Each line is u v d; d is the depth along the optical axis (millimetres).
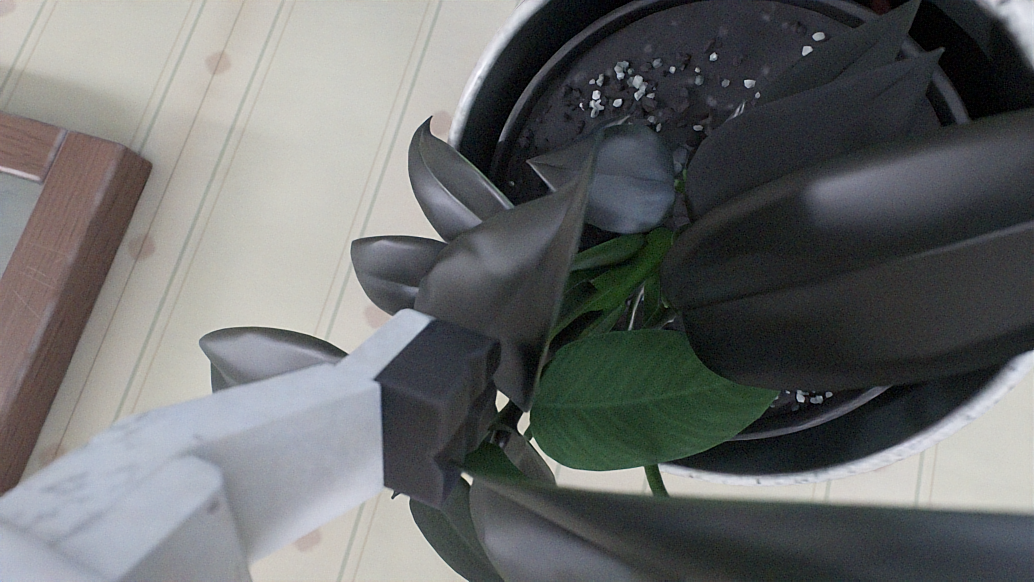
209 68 285
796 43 107
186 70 285
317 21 291
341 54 288
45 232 242
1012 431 256
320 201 273
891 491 250
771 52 109
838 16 100
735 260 74
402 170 276
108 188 250
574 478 250
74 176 247
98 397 254
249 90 283
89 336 259
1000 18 82
